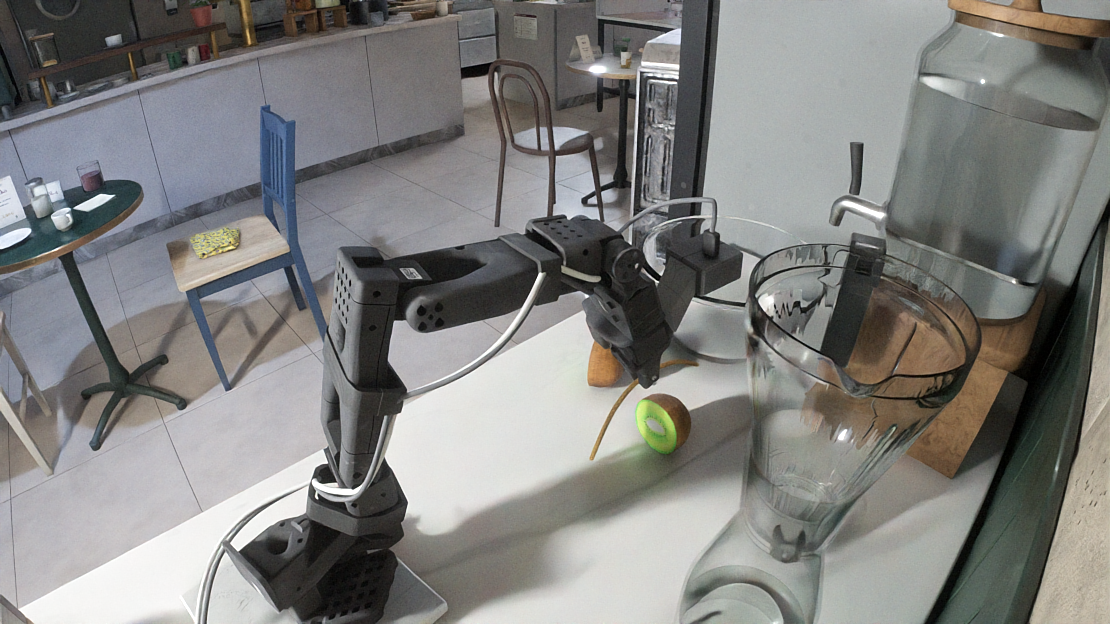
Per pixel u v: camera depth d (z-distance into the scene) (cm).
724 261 41.8
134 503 155.6
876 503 48.3
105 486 160.2
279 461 172.6
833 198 77.1
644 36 527.6
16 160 244.6
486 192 344.6
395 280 31.5
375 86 376.9
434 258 36.8
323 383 38.1
